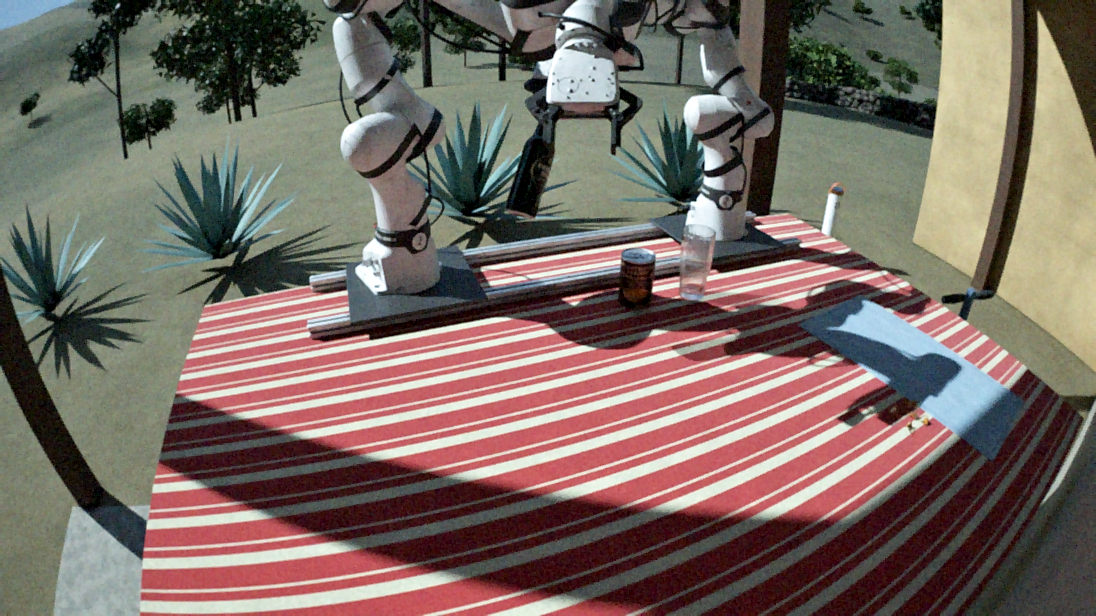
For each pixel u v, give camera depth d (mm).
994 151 2857
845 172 5924
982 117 2884
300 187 4979
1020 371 881
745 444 782
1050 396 779
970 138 3069
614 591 564
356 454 756
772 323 1100
